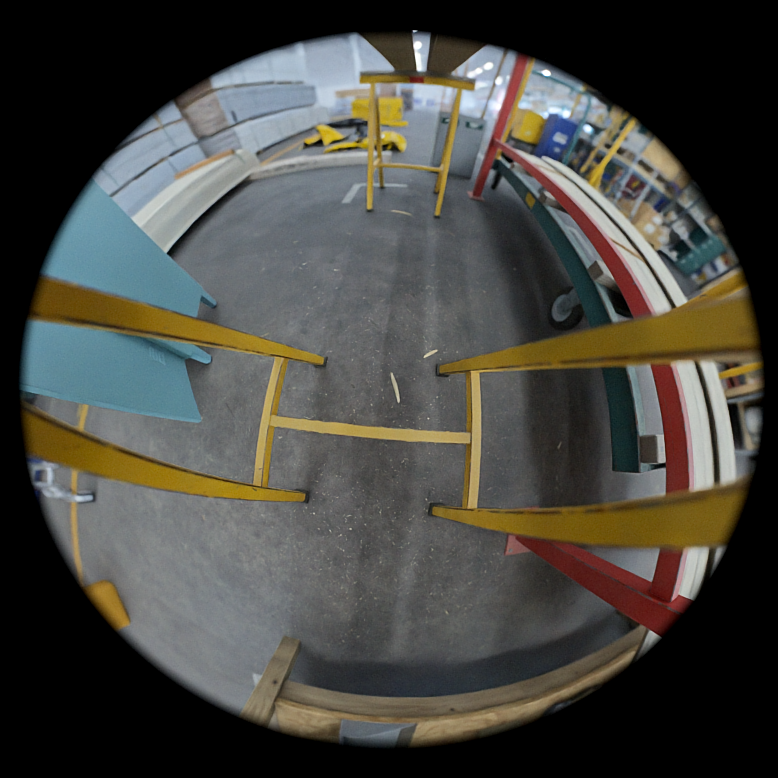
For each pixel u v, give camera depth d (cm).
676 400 15.1
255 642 33.1
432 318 69.2
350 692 27.1
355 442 57.2
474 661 32.7
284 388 61.4
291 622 38.2
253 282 75.4
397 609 41.8
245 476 53.1
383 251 79.8
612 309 36.7
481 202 101.4
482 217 93.9
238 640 32.2
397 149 147.7
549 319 69.7
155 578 35.5
